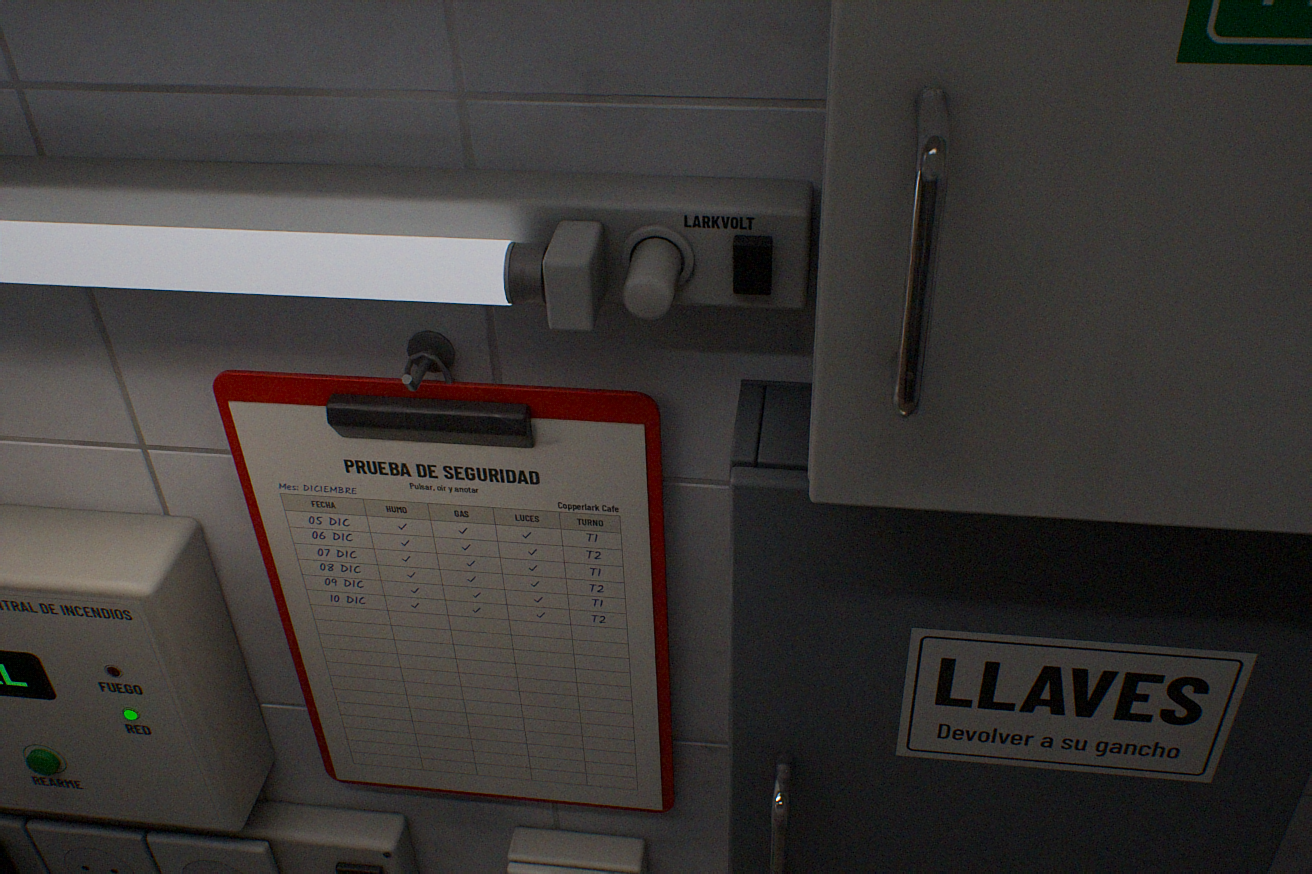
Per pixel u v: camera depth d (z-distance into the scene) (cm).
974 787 64.5
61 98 56.5
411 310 60.8
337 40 53.1
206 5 52.9
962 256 39.7
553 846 83.0
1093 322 40.5
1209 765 61.1
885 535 55.3
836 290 41.1
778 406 58.6
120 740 74.5
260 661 78.2
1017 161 37.6
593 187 53.8
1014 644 58.1
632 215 52.7
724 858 83.9
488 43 52.3
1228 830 63.9
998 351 41.6
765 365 59.9
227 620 75.2
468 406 61.4
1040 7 34.9
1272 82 35.2
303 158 56.7
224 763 75.9
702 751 77.6
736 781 66.9
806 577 57.4
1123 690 58.9
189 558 70.2
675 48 51.3
